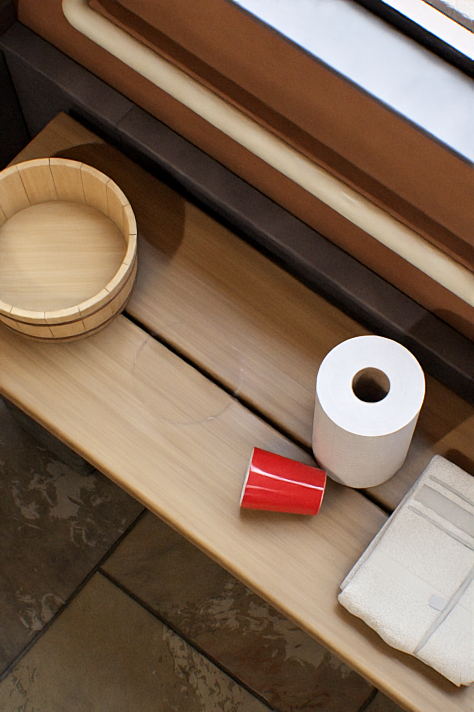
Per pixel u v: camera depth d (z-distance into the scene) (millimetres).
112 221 2015
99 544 2354
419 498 1855
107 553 2353
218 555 1878
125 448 1927
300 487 1840
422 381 1709
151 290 2003
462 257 1747
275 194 1981
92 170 1938
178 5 1718
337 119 1677
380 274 1959
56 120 2095
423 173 1641
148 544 2353
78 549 2352
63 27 2013
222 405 1945
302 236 1982
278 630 2303
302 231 1984
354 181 1780
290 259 2019
